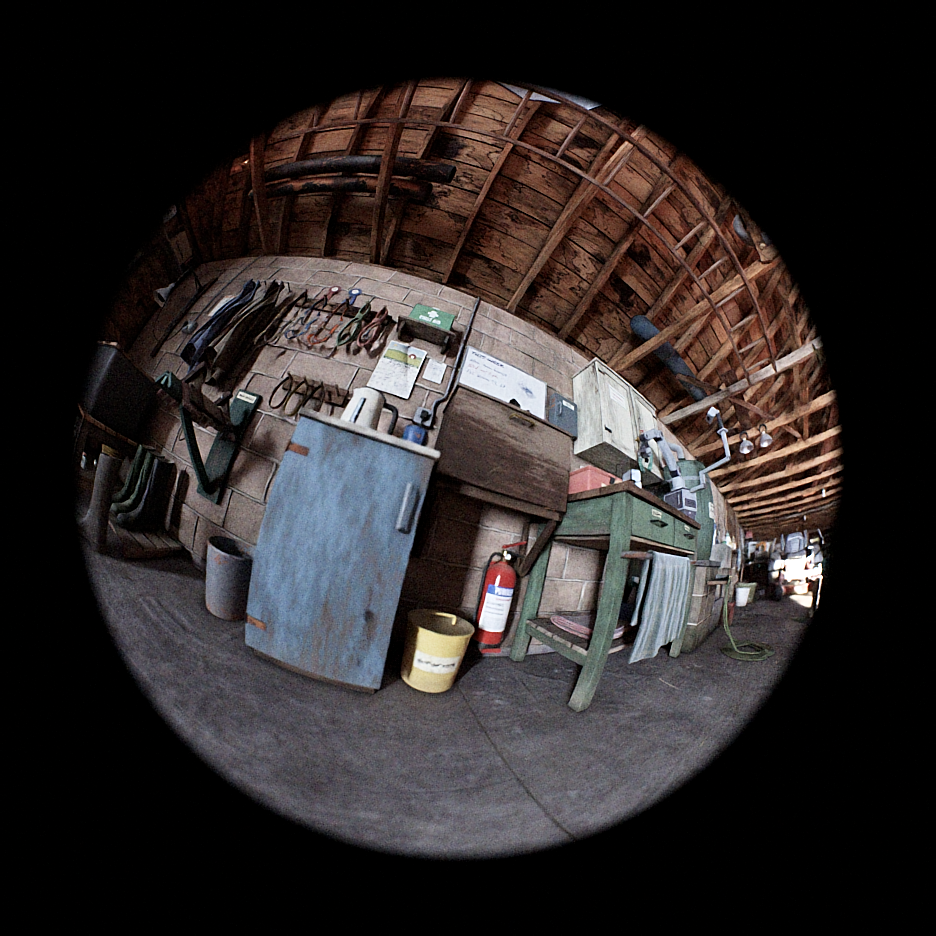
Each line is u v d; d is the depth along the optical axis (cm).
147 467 41.8
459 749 29.8
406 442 63.0
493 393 126.2
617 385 134.1
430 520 84.1
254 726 14.4
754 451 159.2
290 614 42.9
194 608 34.7
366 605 50.4
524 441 94.2
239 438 77.7
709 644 64.4
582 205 61.4
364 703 40.7
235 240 86.6
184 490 62.1
